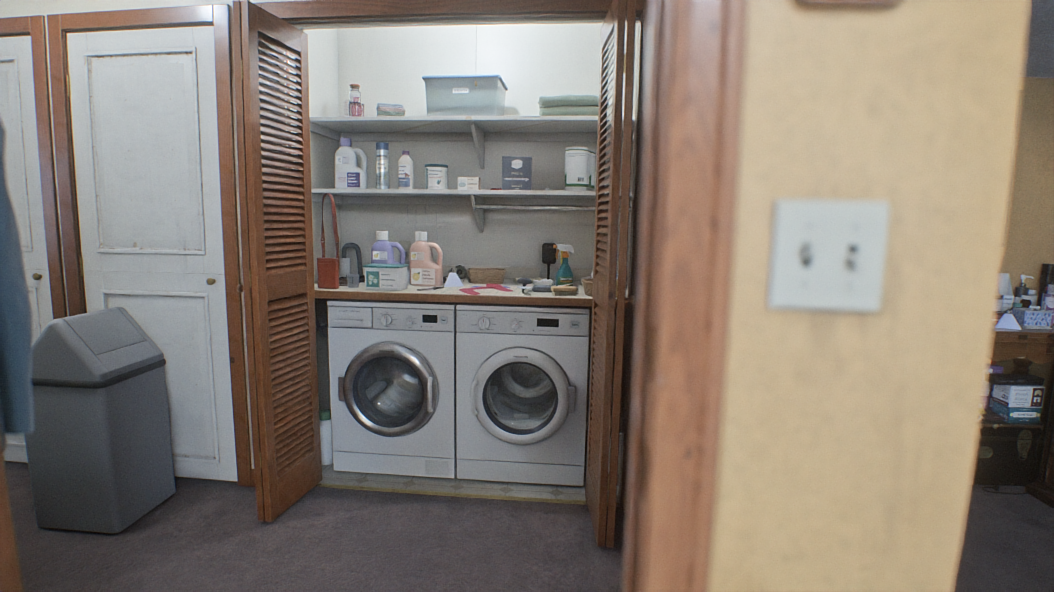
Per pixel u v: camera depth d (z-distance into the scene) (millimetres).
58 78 2267
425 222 3131
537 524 2193
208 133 2258
